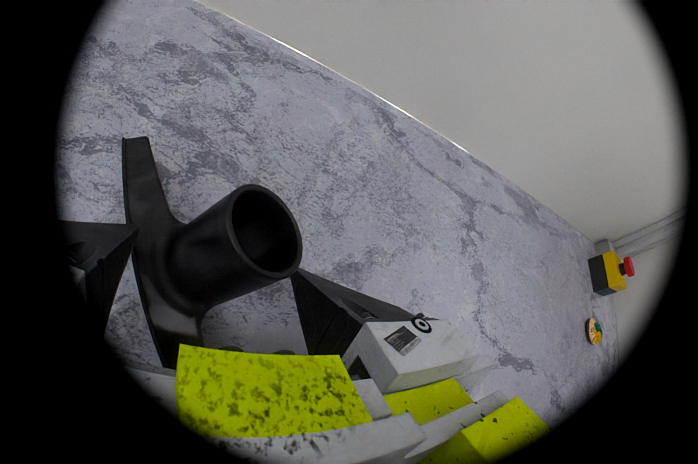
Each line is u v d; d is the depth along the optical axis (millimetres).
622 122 246
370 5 216
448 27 220
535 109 267
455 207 271
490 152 331
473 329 207
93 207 108
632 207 361
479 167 335
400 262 204
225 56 210
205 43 205
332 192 204
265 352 127
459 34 223
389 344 68
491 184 332
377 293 182
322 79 260
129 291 103
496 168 352
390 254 203
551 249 346
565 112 259
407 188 248
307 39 251
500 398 58
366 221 207
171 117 161
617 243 449
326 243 181
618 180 320
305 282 113
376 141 256
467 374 80
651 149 260
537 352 233
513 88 254
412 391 62
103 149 124
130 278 106
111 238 62
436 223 246
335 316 88
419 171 268
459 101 281
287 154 199
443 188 275
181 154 155
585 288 361
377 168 240
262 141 193
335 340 83
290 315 145
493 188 330
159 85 165
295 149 205
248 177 174
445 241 240
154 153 144
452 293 215
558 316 283
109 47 149
